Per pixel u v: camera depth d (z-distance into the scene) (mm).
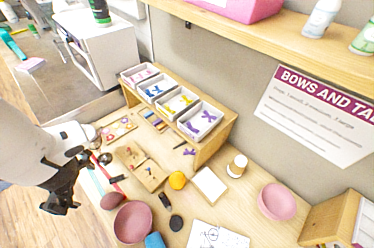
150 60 959
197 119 651
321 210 570
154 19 764
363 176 469
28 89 838
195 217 608
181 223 573
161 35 786
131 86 748
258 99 586
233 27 310
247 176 720
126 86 770
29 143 243
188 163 746
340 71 233
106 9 680
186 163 746
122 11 907
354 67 232
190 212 618
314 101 456
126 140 809
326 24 270
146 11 765
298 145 566
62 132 309
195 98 702
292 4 390
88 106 804
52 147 282
